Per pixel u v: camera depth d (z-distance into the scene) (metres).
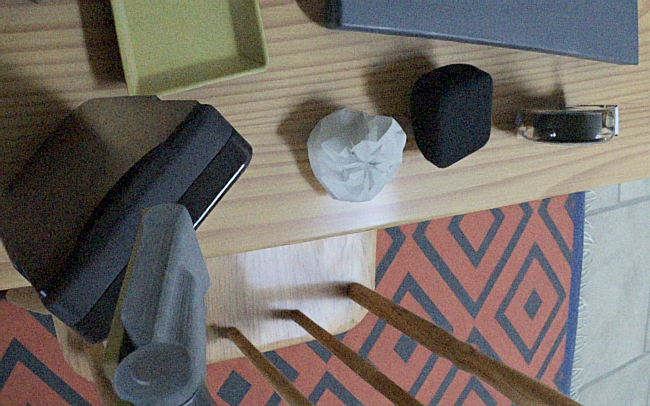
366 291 0.811
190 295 0.159
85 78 0.375
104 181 0.228
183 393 0.125
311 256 0.804
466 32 0.479
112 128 0.272
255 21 0.404
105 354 0.136
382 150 0.427
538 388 0.612
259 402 1.307
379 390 0.665
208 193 0.216
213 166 0.216
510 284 1.620
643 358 2.017
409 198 0.498
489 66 0.525
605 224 1.805
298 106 0.445
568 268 1.730
